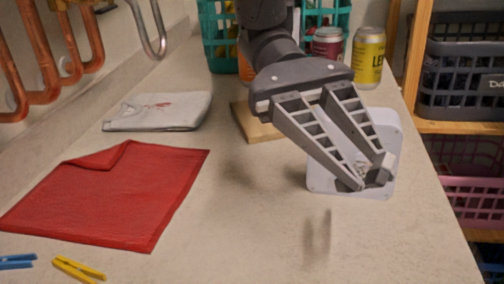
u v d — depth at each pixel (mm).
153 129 687
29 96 544
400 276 387
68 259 422
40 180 580
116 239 451
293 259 415
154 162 597
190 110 740
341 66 393
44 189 550
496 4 1099
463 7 1118
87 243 451
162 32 599
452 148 1312
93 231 467
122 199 518
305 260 412
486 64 1014
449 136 1337
